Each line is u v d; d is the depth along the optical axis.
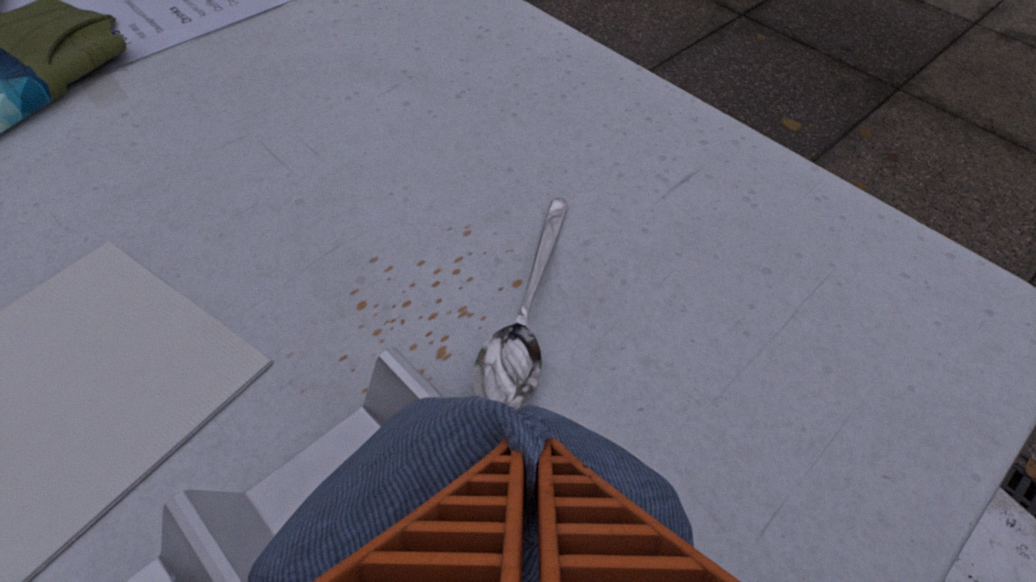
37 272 0.307
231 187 0.346
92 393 0.266
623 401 0.273
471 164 0.363
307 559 0.161
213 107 0.388
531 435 0.130
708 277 0.317
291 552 0.167
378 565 0.089
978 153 1.541
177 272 0.309
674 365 0.285
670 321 0.300
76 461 0.248
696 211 0.345
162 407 0.263
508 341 0.283
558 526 0.099
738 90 1.673
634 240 0.331
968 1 1.995
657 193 0.353
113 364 0.275
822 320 0.302
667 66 1.733
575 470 0.121
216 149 0.365
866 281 0.318
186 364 0.276
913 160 1.519
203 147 0.366
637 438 0.263
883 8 1.955
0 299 0.297
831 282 0.317
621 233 0.333
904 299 0.312
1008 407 0.277
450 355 0.285
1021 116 1.637
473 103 0.398
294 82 0.406
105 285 0.301
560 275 0.315
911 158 1.523
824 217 0.345
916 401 0.277
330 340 0.288
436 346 0.287
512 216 0.339
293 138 0.373
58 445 0.252
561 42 0.444
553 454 0.131
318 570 0.159
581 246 0.327
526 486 0.124
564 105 0.400
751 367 0.285
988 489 0.254
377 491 0.156
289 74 0.411
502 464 0.123
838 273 0.321
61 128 0.372
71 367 0.273
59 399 0.264
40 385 0.267
